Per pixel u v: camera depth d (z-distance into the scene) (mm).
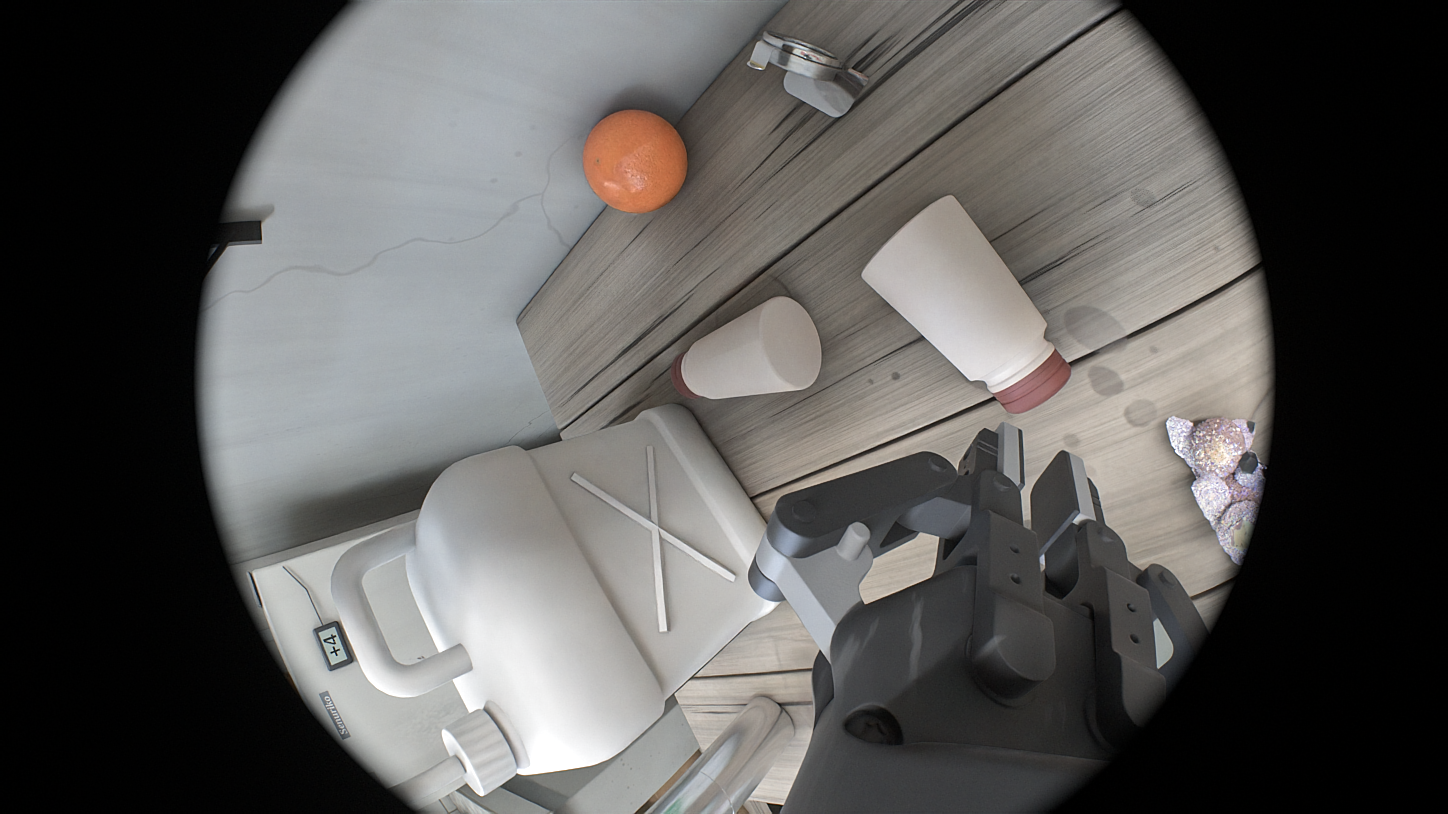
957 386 273
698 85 345
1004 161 240
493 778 206
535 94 287
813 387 329
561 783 859
